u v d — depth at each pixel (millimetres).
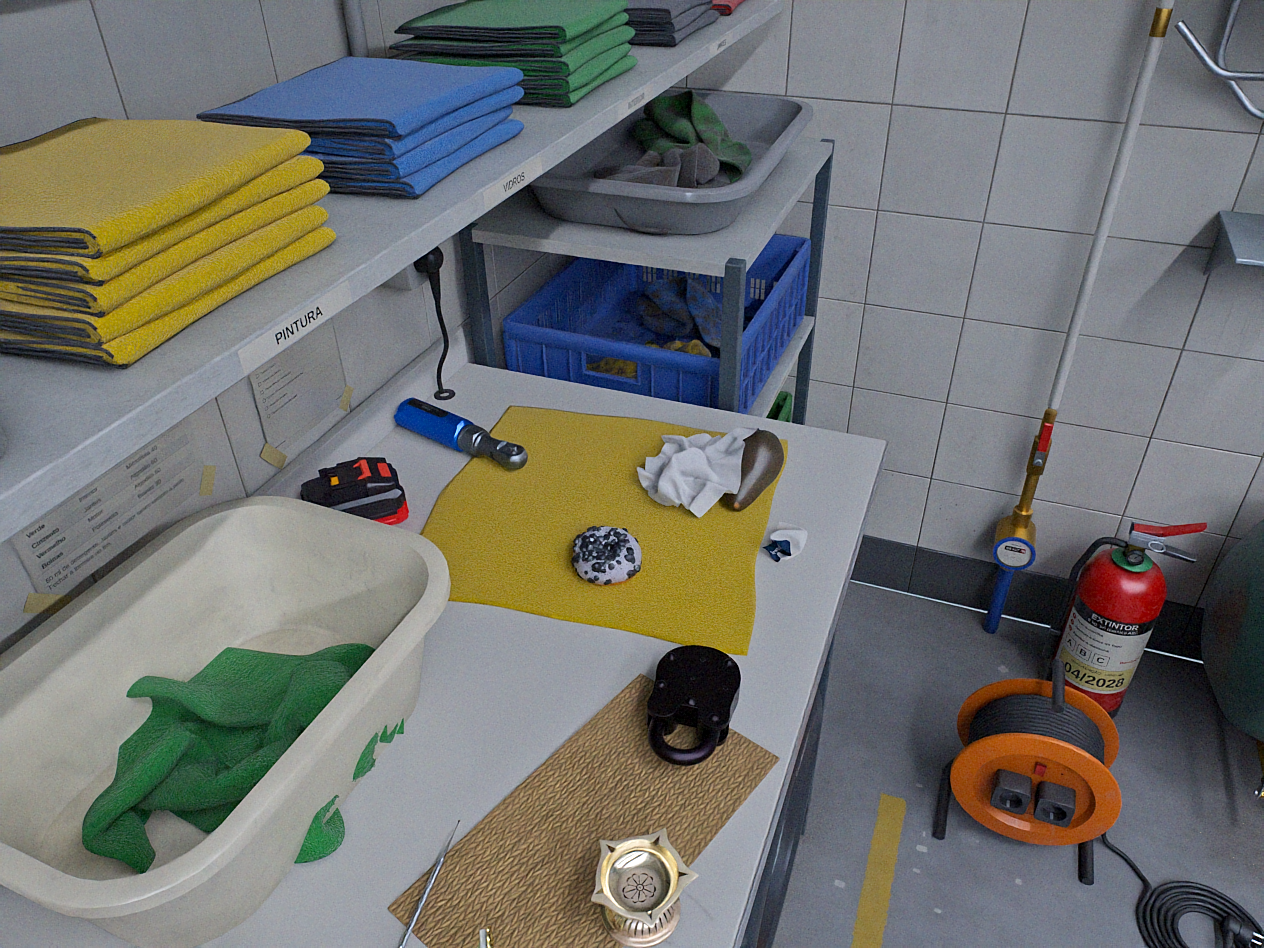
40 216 517
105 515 889
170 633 889
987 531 2146
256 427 1066
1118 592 1804
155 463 934
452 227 752
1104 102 1602
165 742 803
